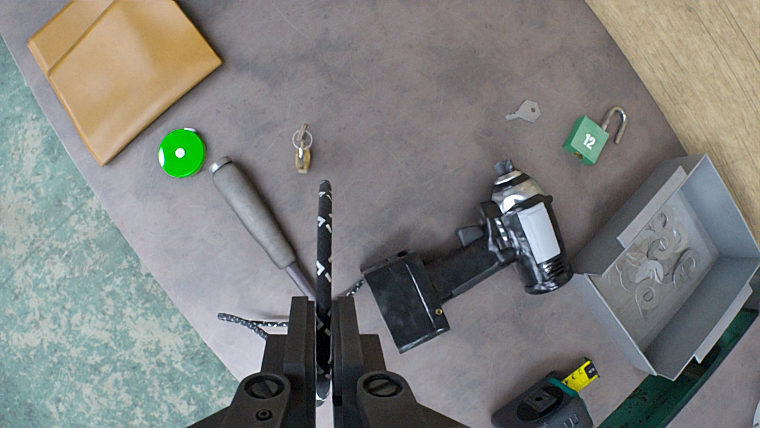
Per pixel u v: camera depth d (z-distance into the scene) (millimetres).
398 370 496
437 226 501
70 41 432
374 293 427
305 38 477
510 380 517
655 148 547
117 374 1223
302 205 478
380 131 491
